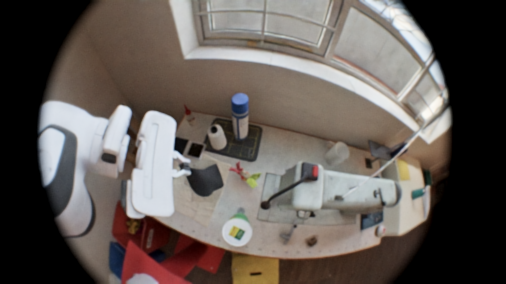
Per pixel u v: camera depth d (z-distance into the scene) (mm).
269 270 469
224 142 496
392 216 279
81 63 201
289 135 558
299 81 357
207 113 613
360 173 460
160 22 230
